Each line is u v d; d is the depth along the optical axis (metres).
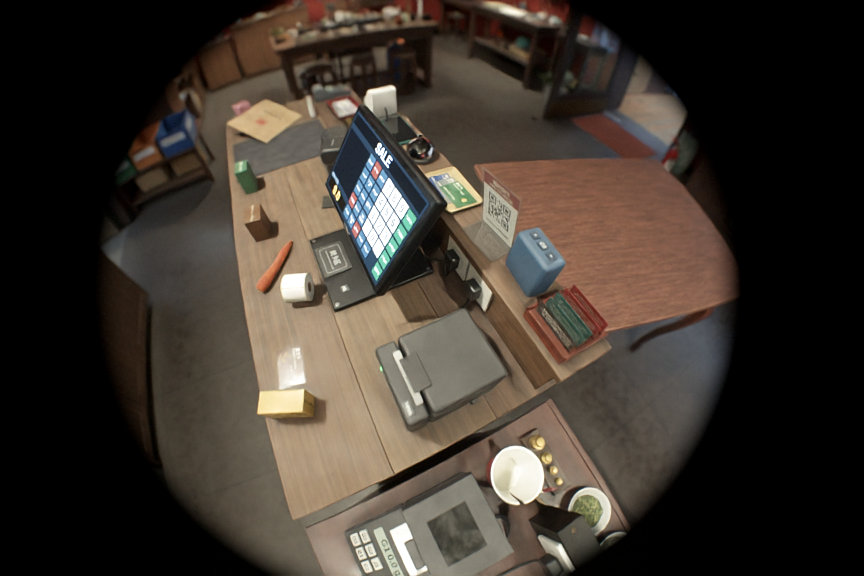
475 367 0.452
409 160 0.471
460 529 0.372
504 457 0.514
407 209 0.464
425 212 0.434
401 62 2.901
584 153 2.578
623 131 2.870
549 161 1.187
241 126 1.034
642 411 1.329
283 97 3.280
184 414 1.321
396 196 0.486
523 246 0.473
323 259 0.709
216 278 1.788
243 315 1.641
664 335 1.558
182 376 1.430
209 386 1.407
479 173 1.133
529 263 0.470
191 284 1.762
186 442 1.246
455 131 2.738
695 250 0.925
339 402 0.540
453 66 3.779
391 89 0.815
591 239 0.942
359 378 0.566
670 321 1.607
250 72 3.688
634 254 0.908
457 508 0.387
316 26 2.676
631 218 1.004
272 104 1.138
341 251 0.723
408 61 3.545
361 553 0.407
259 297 0.668
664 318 0.780
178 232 2.028
